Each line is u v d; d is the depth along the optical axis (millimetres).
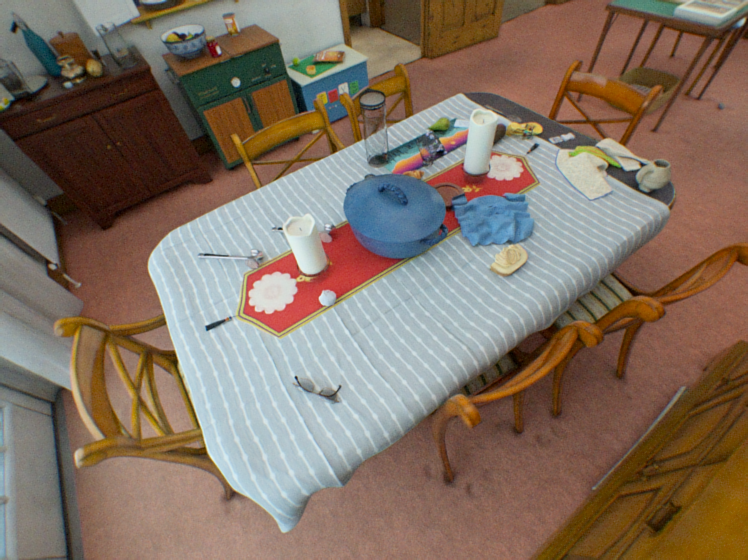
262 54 2386
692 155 2470
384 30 4283
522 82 3267
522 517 1347
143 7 2264
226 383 958
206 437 879
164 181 2570
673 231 2091
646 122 2741
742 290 1825
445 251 1165
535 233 1176
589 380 1626
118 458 1607
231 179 2782
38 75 2170
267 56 2412
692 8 2178
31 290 1696
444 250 1168
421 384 896
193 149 2537
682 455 1031
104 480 1557
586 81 1661
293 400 916
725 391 1203
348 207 1141
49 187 2558
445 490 1421
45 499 1444
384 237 1052
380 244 1086
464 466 1465
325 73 2780
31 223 2149
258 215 1353
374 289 1100
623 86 1564
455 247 1171
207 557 1361
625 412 1533
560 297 1032
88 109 2072
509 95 3153
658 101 2712
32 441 1548
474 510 1374
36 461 1508
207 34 2526
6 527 1259
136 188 2490
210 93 2354
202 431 896
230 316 1071
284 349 1005
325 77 2805
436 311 1034
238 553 1360
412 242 1054
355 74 2937
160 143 2393
